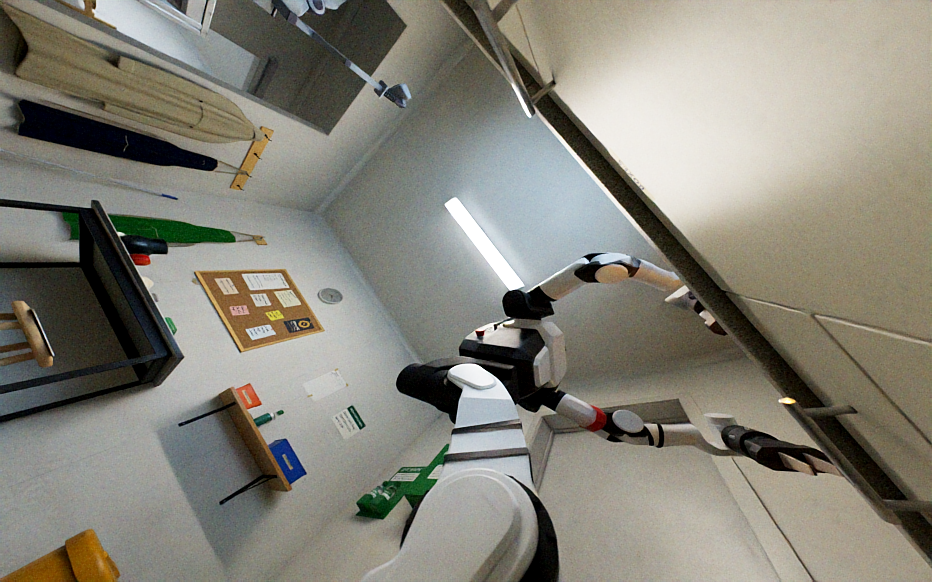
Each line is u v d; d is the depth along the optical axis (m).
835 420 0.302
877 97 0.075
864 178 0.093
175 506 1.244
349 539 1.369
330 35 2.459
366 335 2.642
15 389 0.792
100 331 1.400
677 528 0.916
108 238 1.160
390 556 1.147
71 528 1.041
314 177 2.627
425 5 1.614
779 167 0.121
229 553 1.274
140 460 1.250
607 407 1.596
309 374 2.029
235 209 2.426
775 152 0.117
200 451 1.401
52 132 1.486
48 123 1.426
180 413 1.431
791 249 0.155
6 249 1.338
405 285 2.785
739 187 0.155
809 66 0.084
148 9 3.493
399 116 2.319
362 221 2.880
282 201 2.778
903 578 0.543
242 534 1.336
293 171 2.450
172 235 1.893
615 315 1.882
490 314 2.370
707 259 0.287
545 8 0.200
